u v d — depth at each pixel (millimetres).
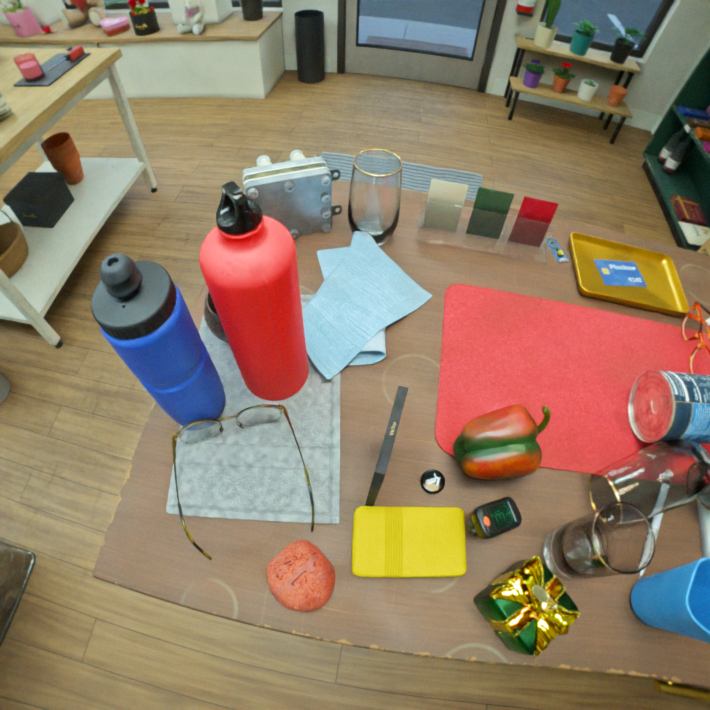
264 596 390
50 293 1494
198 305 572
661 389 436
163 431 477
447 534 407
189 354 364
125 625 1096
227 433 474
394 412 353
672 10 2115
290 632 373
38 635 1060
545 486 452
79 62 1416
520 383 516
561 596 341
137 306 301
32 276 1541
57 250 1617
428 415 496
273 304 350
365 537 405
